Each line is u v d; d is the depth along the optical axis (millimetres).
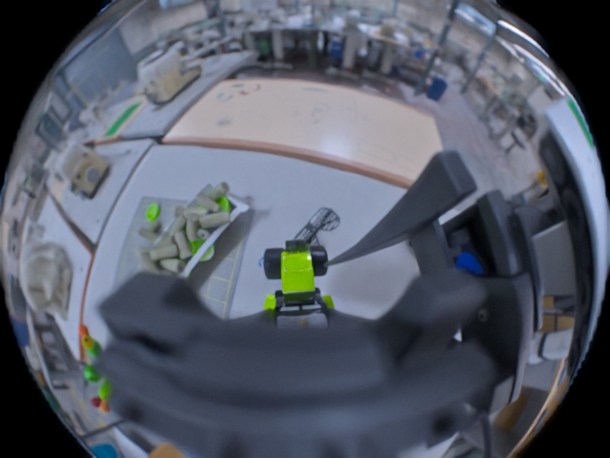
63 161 245
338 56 1621
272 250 164
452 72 3086
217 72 766
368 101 608
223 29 1258
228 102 610
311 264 147
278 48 1685
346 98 609
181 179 450
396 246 385
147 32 1888
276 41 1570
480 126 1891
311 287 144
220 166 457
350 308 344
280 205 417
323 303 138
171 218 406
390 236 89
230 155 464
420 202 67
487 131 1872
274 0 2056
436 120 1751
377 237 97
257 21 1344
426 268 112
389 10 2778
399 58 1439
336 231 396
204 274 361
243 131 535
